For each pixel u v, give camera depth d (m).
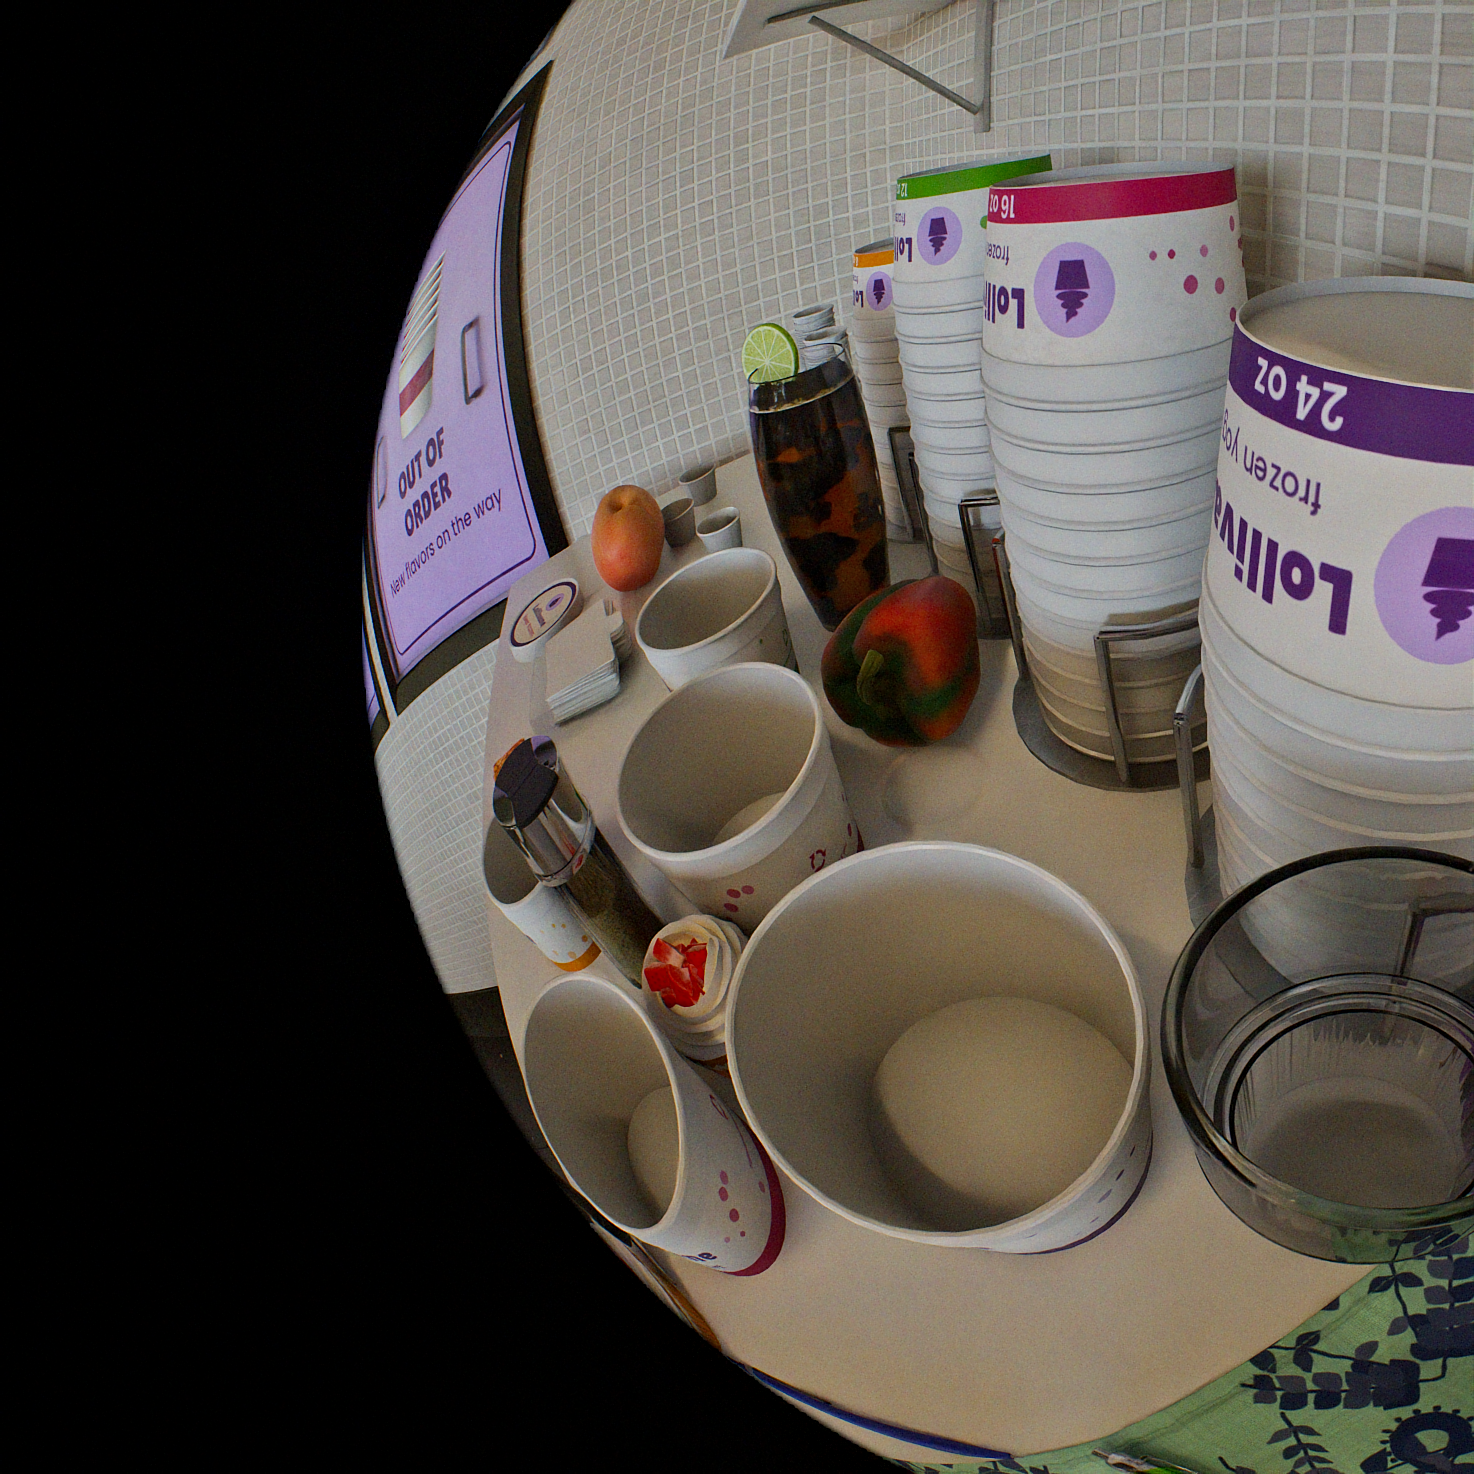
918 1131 0.198
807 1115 0.158
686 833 0.260
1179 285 0.252
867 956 0.213
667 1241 0.076
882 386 0.457
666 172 0.491
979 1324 0.142
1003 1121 0.209
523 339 0.435
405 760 0.346
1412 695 0.182
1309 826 0.217
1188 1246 0.184
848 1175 0.151
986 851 0.211
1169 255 0.245
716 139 0.515
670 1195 0.125
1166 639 0.323
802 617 0.433
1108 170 0.297
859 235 0.695
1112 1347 0.146
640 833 0.216
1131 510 0.285
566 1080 0.114
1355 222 0.333
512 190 0.301
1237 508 0.190
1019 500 0.291
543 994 0.122
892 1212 0.150
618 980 0.204
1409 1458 0.110
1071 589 0.303
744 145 0.544
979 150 0.549
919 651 0.318
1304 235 0.357
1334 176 0.329
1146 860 0.316
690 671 0.303
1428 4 0.254
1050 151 0.477
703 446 0.685
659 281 0.554
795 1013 0.180
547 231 0.396
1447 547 0.164
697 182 0.527
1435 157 0.290
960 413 0.366
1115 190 0.226
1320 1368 0.146
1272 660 0.194
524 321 0.426
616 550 0.404
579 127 0.352
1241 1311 0.165
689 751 0.270
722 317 0.633
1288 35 0.306
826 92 0.574
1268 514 0.180
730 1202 0.120
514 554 0.541
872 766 0.342
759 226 0.610
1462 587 0.169
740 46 0.365
